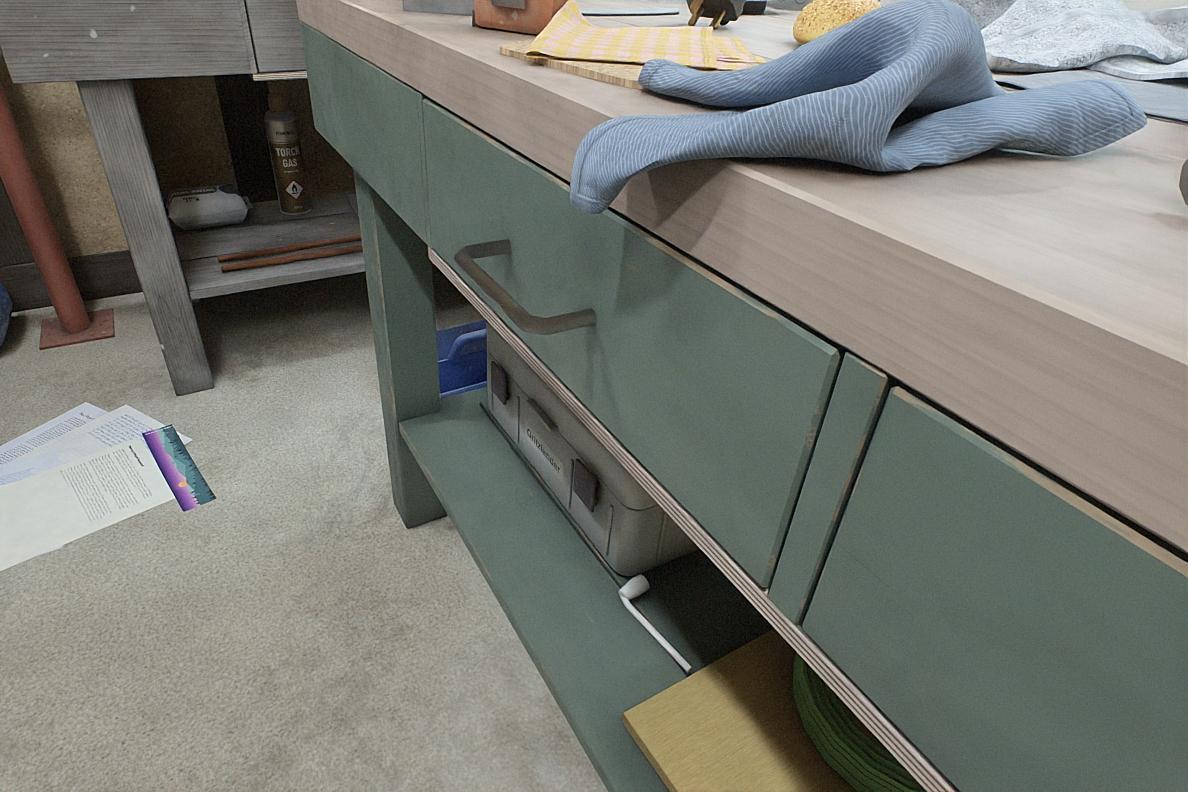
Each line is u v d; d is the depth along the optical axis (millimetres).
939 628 235
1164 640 176
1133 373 168
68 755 855
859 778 583
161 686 935
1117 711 190
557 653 741
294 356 1631
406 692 944
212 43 1170
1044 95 288
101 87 1149
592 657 739
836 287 239
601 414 412
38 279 1727
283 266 1498
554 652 742
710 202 285
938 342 211
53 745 864
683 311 318
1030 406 191
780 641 713
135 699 918
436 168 559
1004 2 588
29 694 917
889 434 234
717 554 342
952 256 202
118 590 1061
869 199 240
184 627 1012
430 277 964
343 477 1294
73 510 1191
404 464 1113
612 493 784
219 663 967
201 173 1785
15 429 1364
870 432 245
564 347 434
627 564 811
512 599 797
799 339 260
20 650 970
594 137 306
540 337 462
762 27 646
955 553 223
